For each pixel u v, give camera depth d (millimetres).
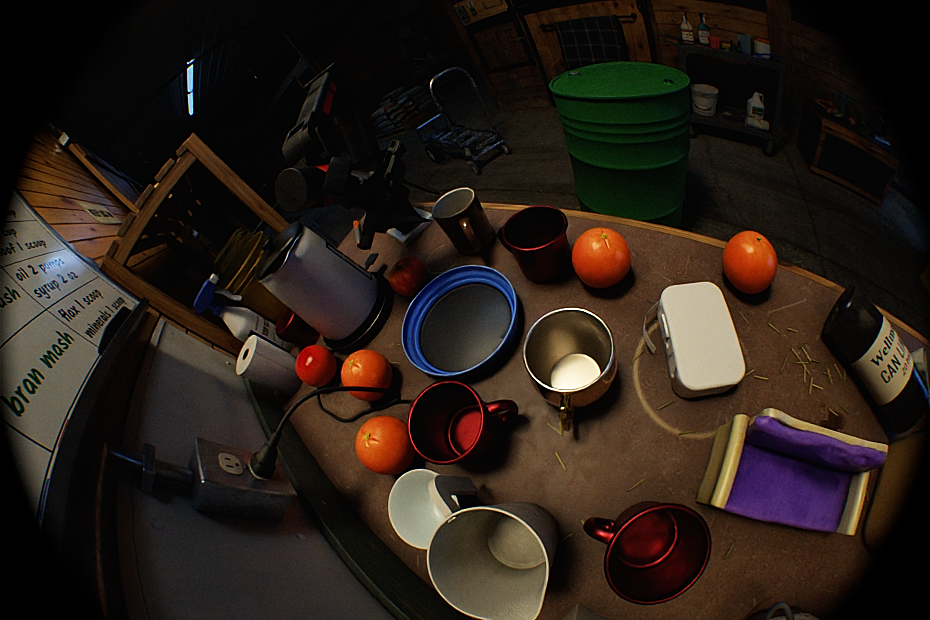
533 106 2743
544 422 302
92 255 242
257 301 702
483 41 2116
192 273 993
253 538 176
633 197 962
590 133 824
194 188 743
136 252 456
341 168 272
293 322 520
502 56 2231
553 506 251
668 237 337
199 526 135
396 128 4356
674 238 331
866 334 89
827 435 86
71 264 146
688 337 235
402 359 437
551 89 812
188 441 221
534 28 1711
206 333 531
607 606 166
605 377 222
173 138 3026
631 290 329
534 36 1802
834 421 120
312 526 260
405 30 3923
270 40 2901
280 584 144
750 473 142
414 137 3857
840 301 137
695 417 227
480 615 133
